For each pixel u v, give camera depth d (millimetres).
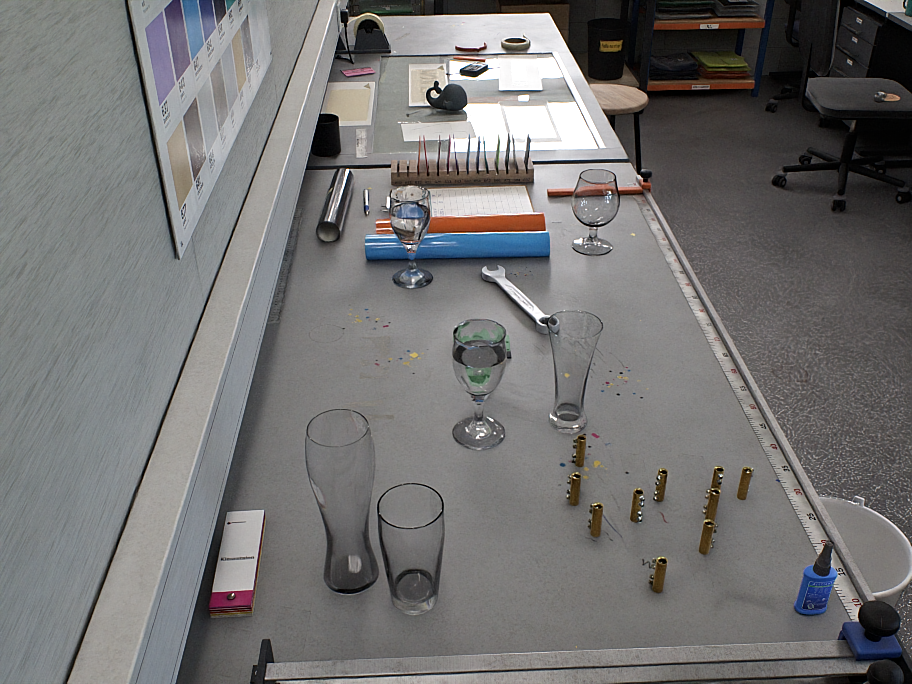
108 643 799
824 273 3695
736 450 1356
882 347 3230
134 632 808
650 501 1265
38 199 748
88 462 841
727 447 1362
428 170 2256
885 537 2111
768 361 3162
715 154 4808
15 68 713
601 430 1399
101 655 788
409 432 1399
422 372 1535
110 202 921
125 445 945
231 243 1458
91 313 860
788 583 1138
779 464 1327
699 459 1339
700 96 5628
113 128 937
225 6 1464
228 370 1183
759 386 3037
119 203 948
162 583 868
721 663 987
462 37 3375
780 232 4016
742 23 5359
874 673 865
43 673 731
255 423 1421
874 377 3075
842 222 4096
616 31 5148
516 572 1157
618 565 1165
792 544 1194
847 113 4009
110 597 843
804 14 4142
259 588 1138
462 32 3437
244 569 1138
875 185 4445
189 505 973
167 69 1114
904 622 2207
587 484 1295
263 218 1537
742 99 5573
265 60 1833
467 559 1176
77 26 846
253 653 1055
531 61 3101
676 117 5305
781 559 1172
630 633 1075
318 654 1053
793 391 3012
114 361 919
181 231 1157
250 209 1568
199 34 1284
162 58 1094
